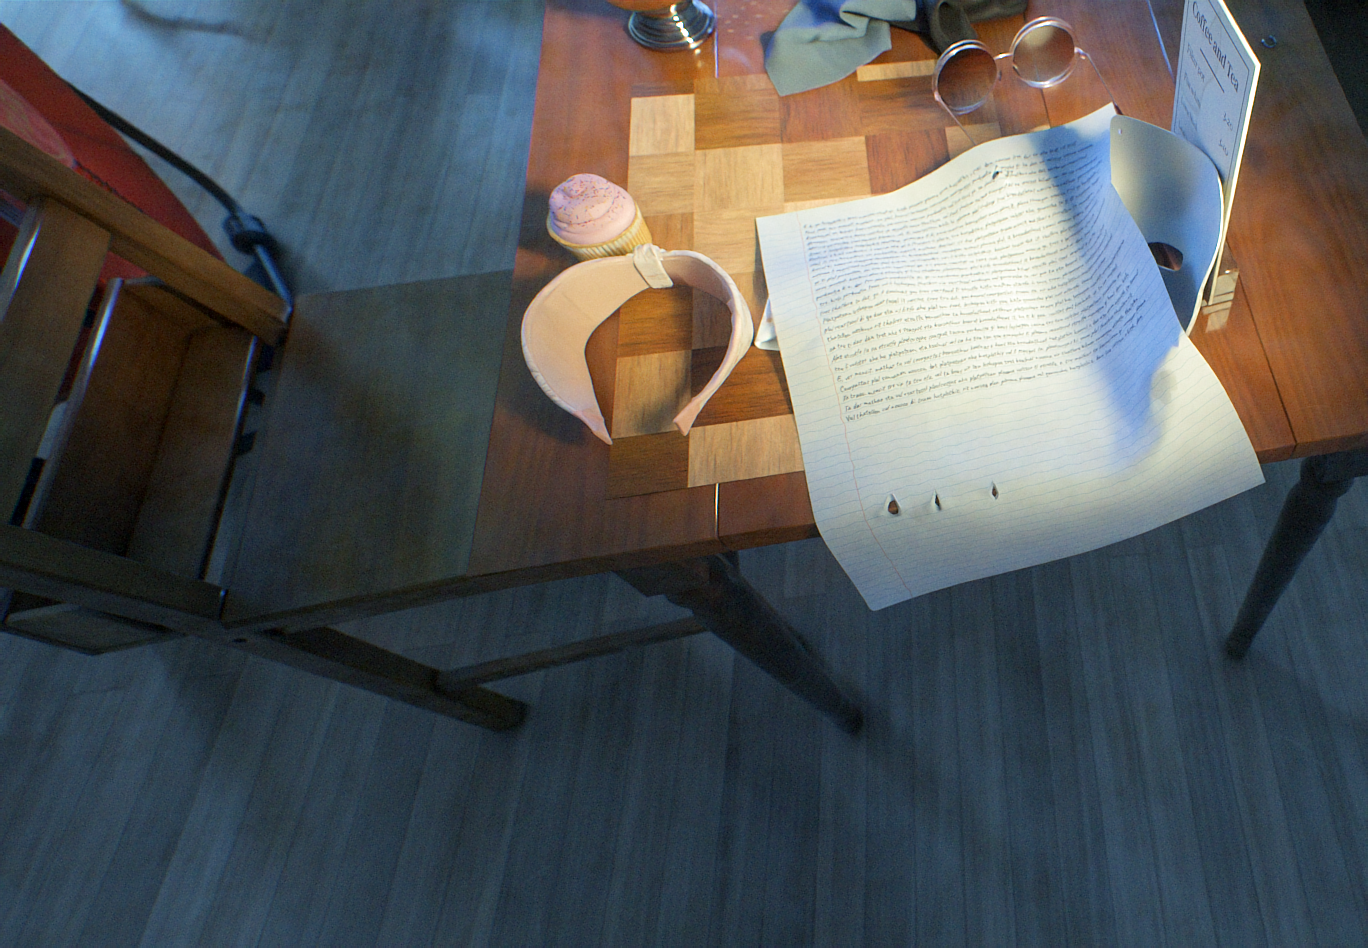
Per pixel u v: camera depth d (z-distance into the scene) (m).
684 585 0.697
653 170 0.722
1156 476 0.594
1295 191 0.729
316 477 0.897
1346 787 1.210
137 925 1.126
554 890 1.140
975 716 1.246
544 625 1.303
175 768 1.209
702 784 1.199
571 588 1.330
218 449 0.926
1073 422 0.615
